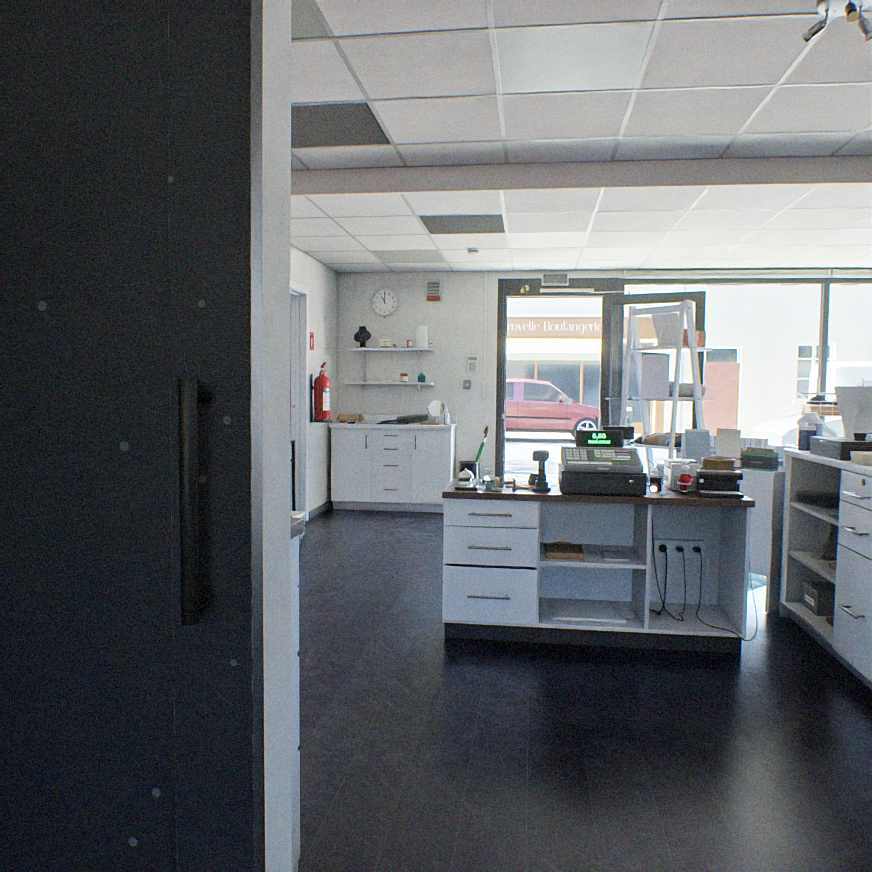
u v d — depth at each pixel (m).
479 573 3.349
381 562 4.947
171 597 0.947
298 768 1.625
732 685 2.916
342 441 7.008
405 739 2.441
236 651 0.930
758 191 4.190
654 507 3.673
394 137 3.790
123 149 0.921
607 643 3.359
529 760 2.309
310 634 3.478
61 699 0.977
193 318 0.913
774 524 3.871
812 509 3.481
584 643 3.373
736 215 4.768
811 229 5.125
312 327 6.559
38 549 0.968
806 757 2.336
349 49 2.803
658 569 3.688
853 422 3.591
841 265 6.536
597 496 3.244
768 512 3.862
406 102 3.322
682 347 4.455
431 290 7.197
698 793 2.122
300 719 2.579
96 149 0.926
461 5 2.470
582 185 4.167
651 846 1.871
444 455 6.884
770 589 3.875
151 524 0.945
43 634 0.975
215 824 0.948
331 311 7.164
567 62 2.895
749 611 3.913
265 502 0.992
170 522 0.941
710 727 2.546
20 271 0.949
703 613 3.520
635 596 3.578
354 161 4.200
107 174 0.926
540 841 1.889
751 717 2.627
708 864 1.798
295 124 3.623
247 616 0.926
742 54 2.796
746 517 3.200
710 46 2.736
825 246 5.716
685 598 3.517
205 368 0.914
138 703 0.962
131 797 0.971
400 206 4.655
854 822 1.976
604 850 1.853
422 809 2.031
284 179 1.041
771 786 2.161
